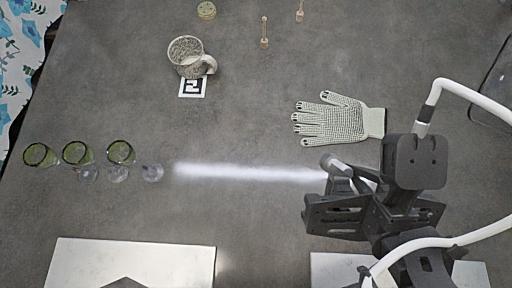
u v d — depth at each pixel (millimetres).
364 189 361
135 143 703
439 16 810
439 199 630
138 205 649
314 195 300
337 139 675
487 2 821
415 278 209
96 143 707
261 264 595
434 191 636
